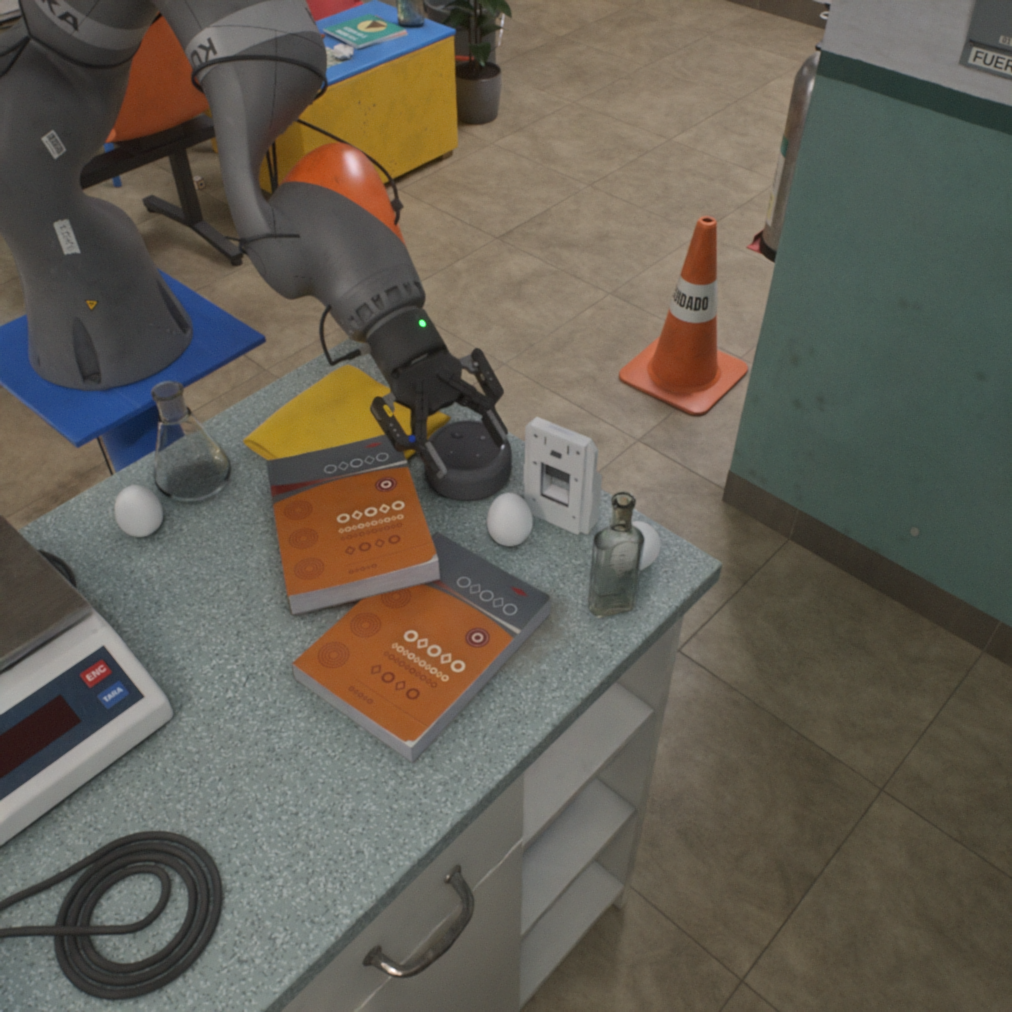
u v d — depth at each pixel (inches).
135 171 138.50
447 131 137.33
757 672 80.06
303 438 46.17
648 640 39.07
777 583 86.47
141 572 41.16
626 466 96.79
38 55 48.02
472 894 36.12
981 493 73.51
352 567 38.52
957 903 67.11
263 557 41.69
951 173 62.54
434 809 33.76
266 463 43.46
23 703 33.35
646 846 69.97
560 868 54.67
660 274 119.96
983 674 79.81
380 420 41.39
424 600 38.69
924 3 58.40
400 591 39.00
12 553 36.13
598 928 66.05
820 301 74.22
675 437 99.64
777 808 71.90
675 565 41.25
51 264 52.96
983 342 67.06
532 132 146.07
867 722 76.81
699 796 72.59
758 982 63.66
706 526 91.21
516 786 37.27
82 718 33.81
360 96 123.22
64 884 32.06
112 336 56.20
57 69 48.35
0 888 31.98
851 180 67.41
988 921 66.27
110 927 30.59
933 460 74.86
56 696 33.78
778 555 88.71
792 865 68.97
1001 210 61.64
